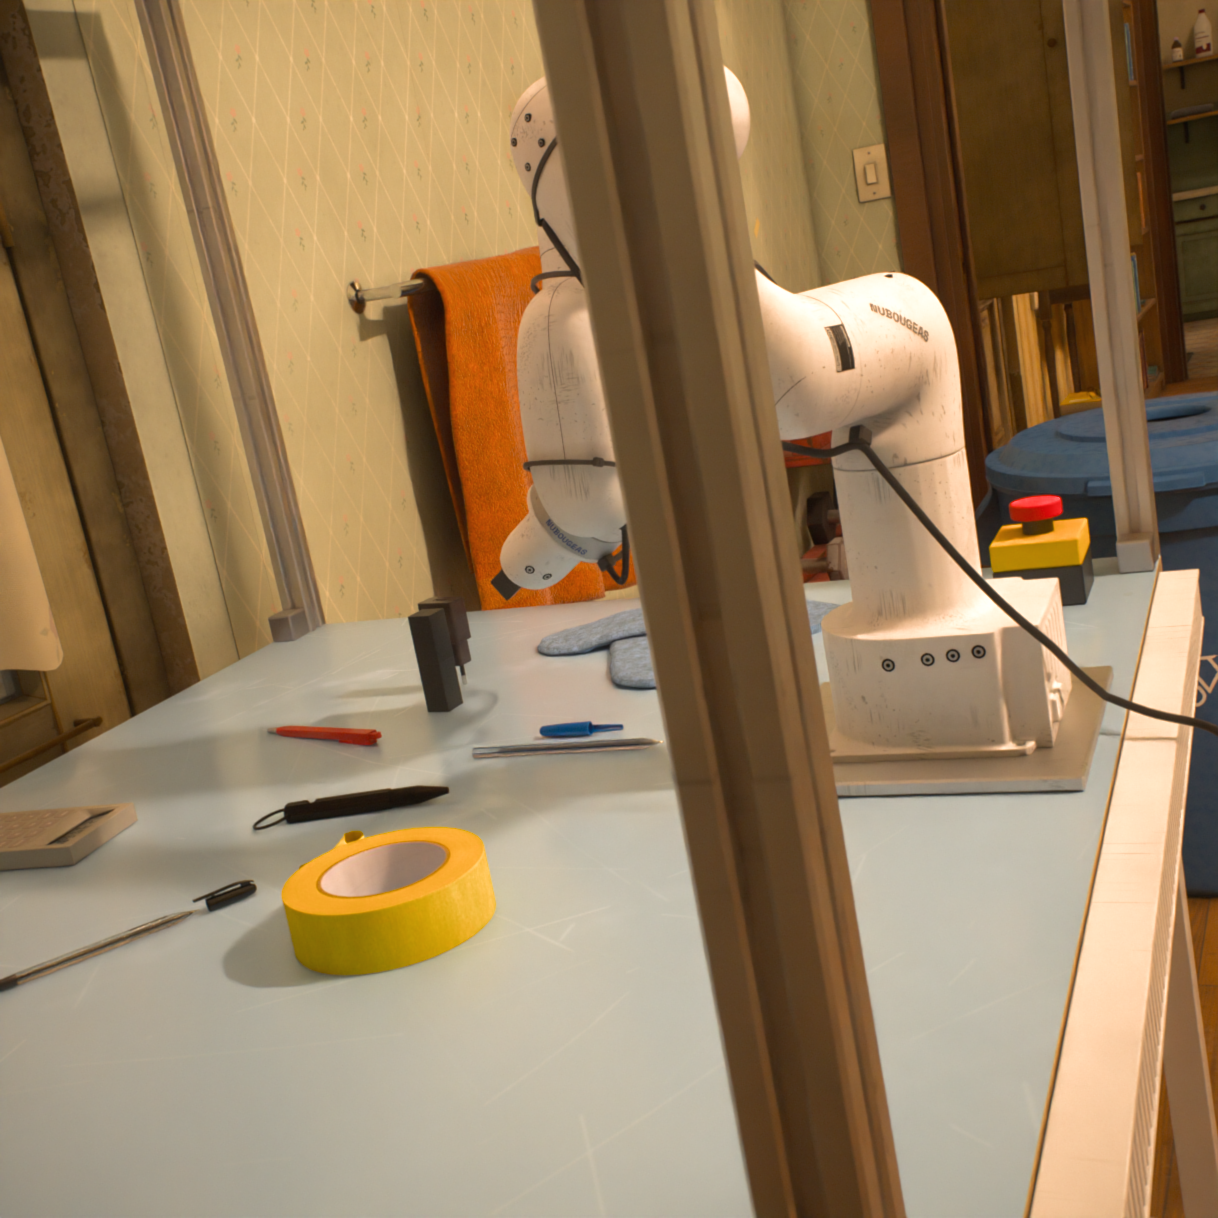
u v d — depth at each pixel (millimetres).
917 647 932
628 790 1013
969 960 720
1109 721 981
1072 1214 546
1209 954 2399
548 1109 661
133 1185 667
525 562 1157
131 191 1595
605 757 1085
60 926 967
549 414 1054
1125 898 759
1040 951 717
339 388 1889
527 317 1053
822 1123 373
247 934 900
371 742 1213
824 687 1118
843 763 964
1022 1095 612
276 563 1640
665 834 930
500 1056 711
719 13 3149
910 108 3450
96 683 1564
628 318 336
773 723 350
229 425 1702
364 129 1979
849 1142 372
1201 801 2515
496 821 1002
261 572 1732
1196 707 2473
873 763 955
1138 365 1287
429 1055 724
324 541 1840
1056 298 5988
